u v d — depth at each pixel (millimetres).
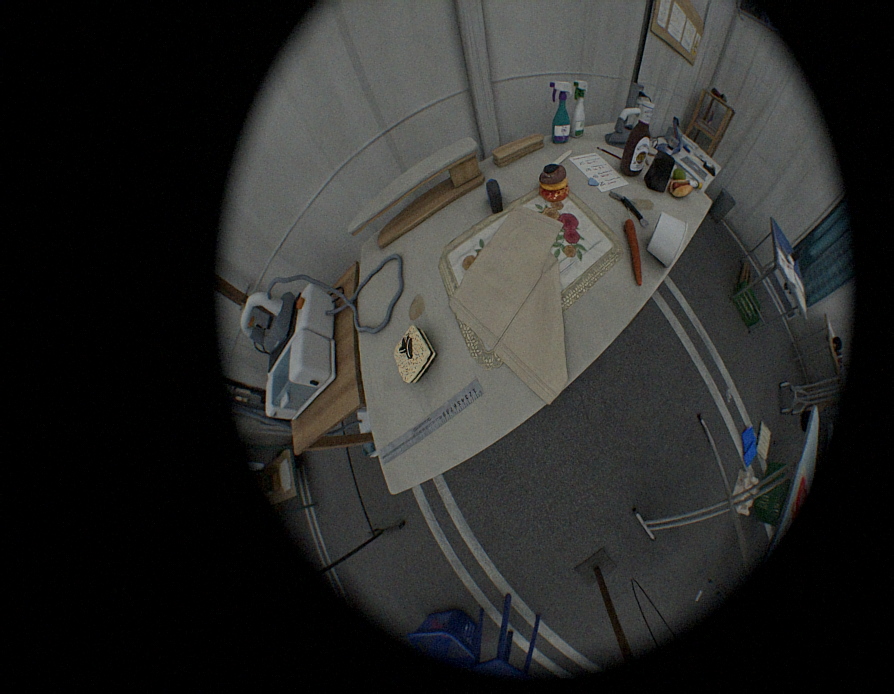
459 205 486
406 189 374
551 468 854
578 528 658
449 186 510
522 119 658
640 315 1244
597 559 524
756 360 911
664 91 890
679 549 410
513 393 281
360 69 182
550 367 285
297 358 161
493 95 516
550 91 610
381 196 370
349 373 276
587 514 698
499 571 507
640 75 703
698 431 811
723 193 1462
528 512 727
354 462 710
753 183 1097
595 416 978
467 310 343
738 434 686
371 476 699
